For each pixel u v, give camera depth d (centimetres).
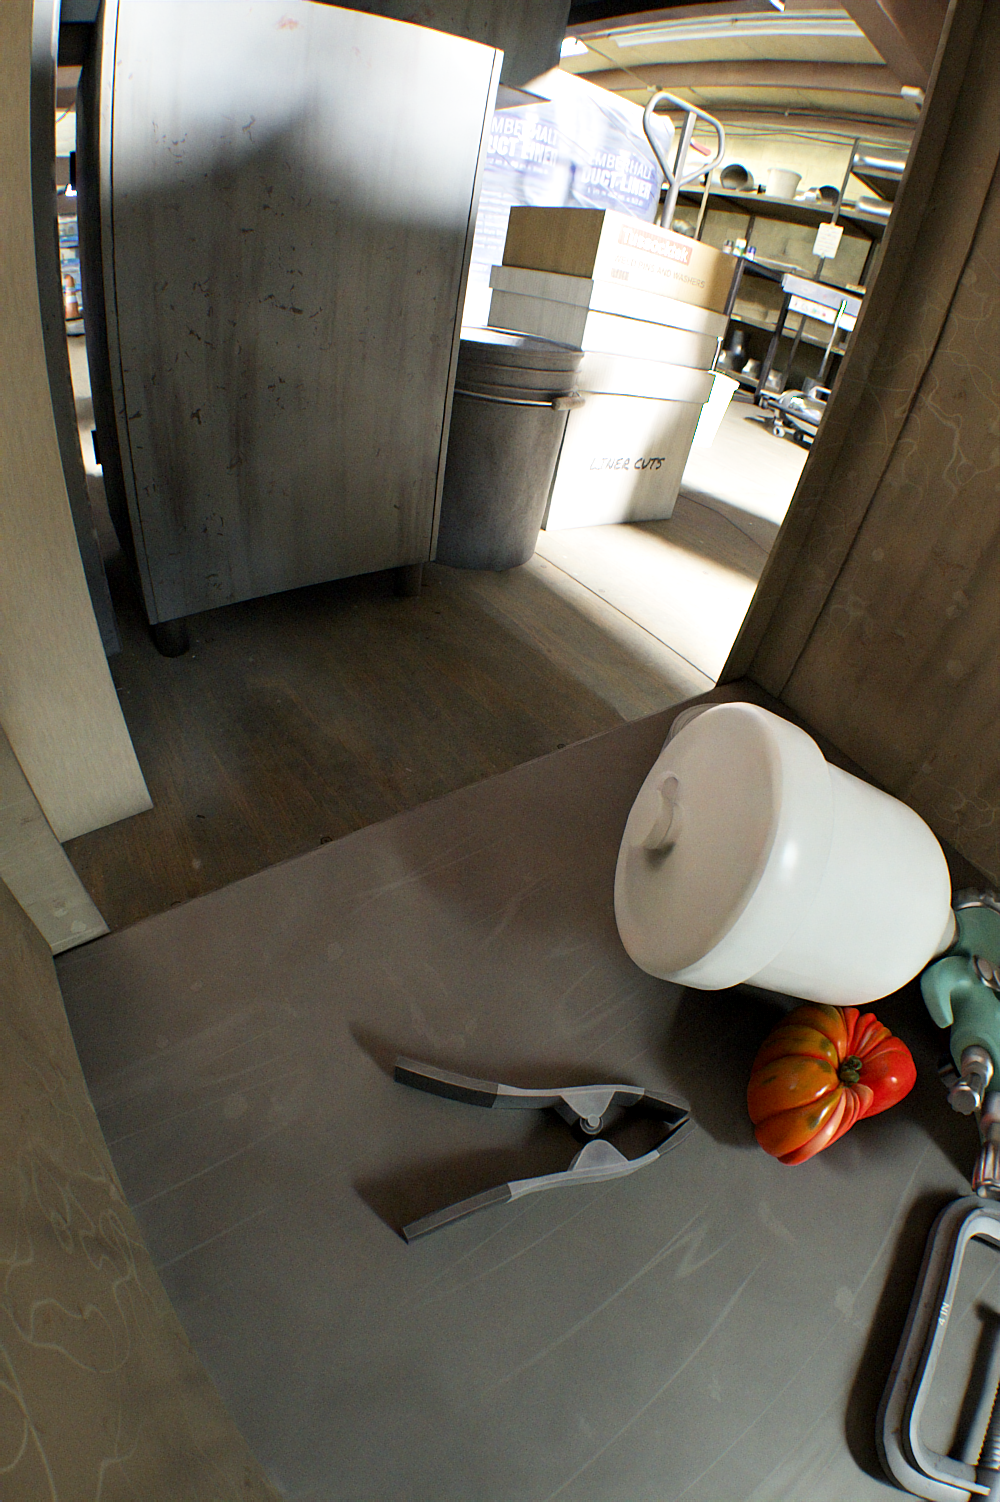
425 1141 26.7
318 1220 23.3
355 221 49.3
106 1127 23.8
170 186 37.2
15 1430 6.4
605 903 38.3
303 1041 29.1
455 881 37.7
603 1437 18.1
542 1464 17.1
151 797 57.3
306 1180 24.4
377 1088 28.1
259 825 57.4
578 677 83.2
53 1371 8.9
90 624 43.6
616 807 44.4
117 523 75.8
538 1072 30.1
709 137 393.9
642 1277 23.4
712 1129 28.9
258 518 67.7
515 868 39.1
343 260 51.9
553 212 84.4
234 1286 20.5
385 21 34.0
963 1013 28.5
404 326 61.3
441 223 54.1
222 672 72.7
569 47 299.8
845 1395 19.3
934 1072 32.3
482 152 49.7
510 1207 25.1
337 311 55.8
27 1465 5.9
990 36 17.9
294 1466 15.7
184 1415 13.2
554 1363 20.3
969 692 43.7
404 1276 22.2
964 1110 24.3
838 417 41.5
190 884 51.4
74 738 47.4
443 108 43.9
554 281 90.7
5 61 16.2
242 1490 12.5
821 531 49.2
